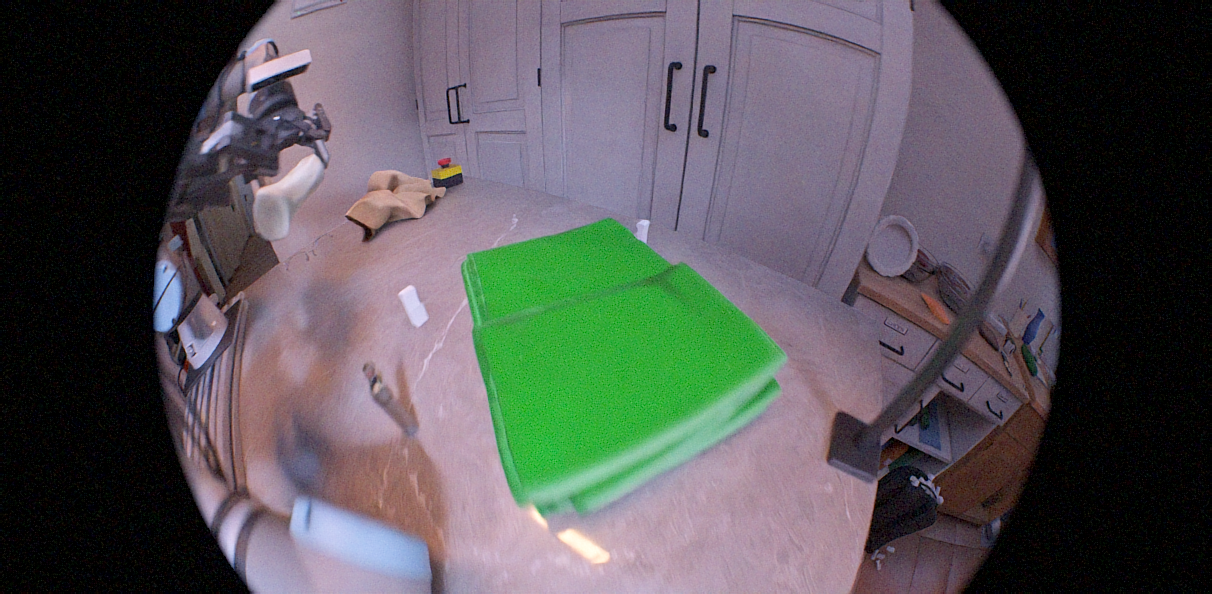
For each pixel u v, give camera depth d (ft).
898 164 1.975
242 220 9.746
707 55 1.273
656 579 0.469
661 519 0.581
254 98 0.326
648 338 0.712
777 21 0.913
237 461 0.366
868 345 0.999
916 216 2.097
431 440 0.695
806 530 0.509
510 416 0.529
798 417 0.774
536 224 1.686
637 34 1.392
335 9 1.119
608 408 0.567
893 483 1.797
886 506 1.712
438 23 1.995
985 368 1.052
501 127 2.465
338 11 1.180
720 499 0.610
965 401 1.297
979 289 0.265
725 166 1.671
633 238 1.135
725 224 1.883
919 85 1.245
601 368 0.636
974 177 1.249
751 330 0.725
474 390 0.836
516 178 2.763
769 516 0.559
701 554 0.508
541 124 2.219
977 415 1.399
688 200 1.930
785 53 1.026
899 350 1.716
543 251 1.037
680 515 0.586
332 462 0.566
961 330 0.317
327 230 2.779
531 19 1.606
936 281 1.920
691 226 2.029
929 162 1.665
